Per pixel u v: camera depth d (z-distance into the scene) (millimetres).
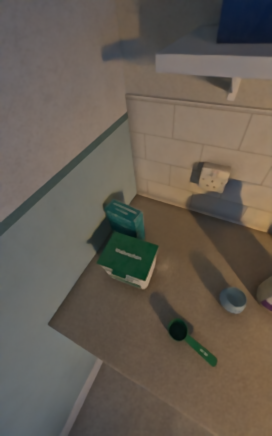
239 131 487
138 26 426
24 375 530
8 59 268
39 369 590
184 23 389
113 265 521
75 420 1048
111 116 525
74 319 554
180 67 254
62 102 370
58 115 371
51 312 554
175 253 667
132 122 605
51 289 520
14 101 292
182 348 494
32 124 329
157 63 262
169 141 598
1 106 278
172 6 379
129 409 1061
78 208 518
